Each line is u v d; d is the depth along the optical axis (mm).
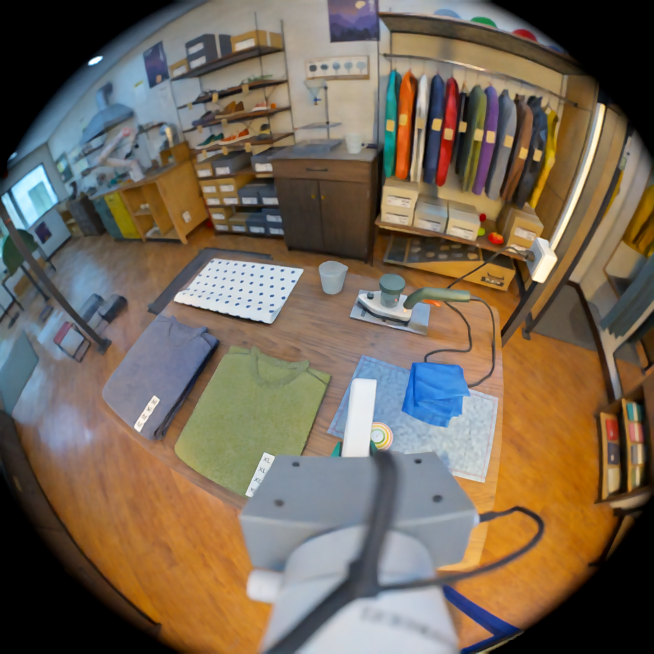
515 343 1457
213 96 1252
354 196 1558
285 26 942
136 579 606
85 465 992
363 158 1318
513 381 1292
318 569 69
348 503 128
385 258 1939
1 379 1327
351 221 1721
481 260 1621
